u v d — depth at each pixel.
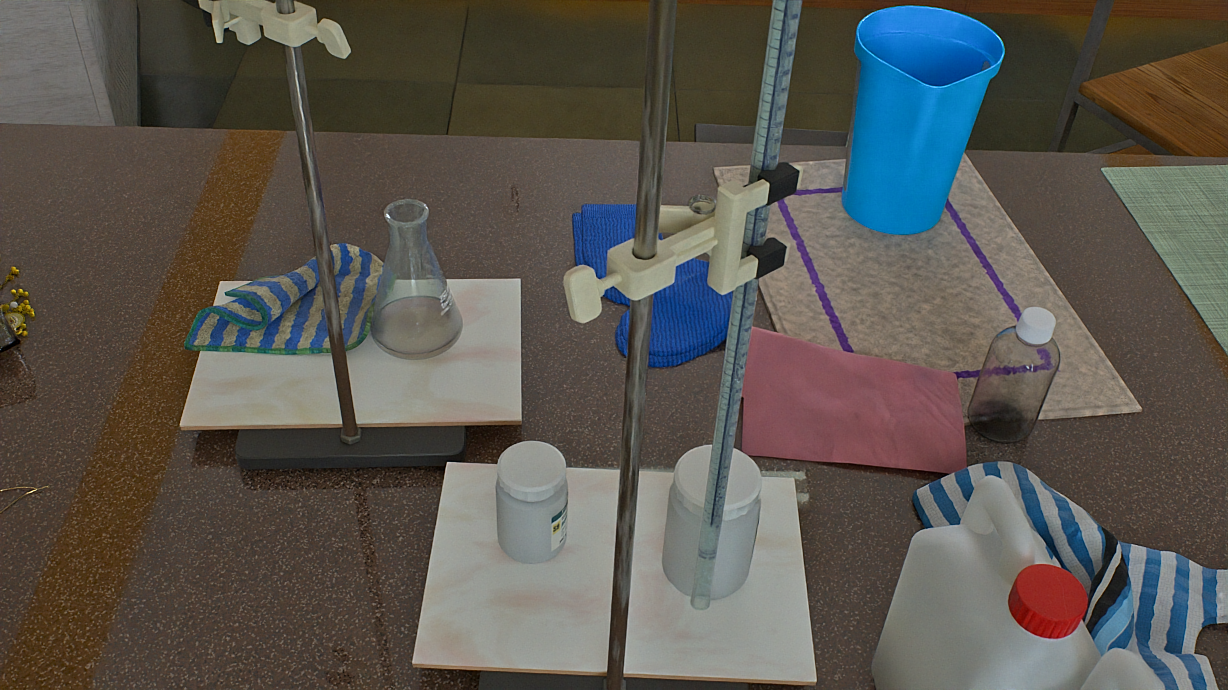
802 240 1.343
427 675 0.924
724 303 1.230
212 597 0.970
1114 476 1.103
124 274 1.263
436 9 3.631
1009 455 1.118
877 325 1.241
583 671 0.901
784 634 0.929
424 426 1.087
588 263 1.295
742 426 1.133
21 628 0.942
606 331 1.225
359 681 0.918
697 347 1.203
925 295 1.279
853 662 0.947
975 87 1.231
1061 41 3.627
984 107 3.326
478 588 0.950
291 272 1.194
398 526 1.030
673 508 0.906
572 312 0.607
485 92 3.288
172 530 1.018
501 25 3.572
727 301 1.232
